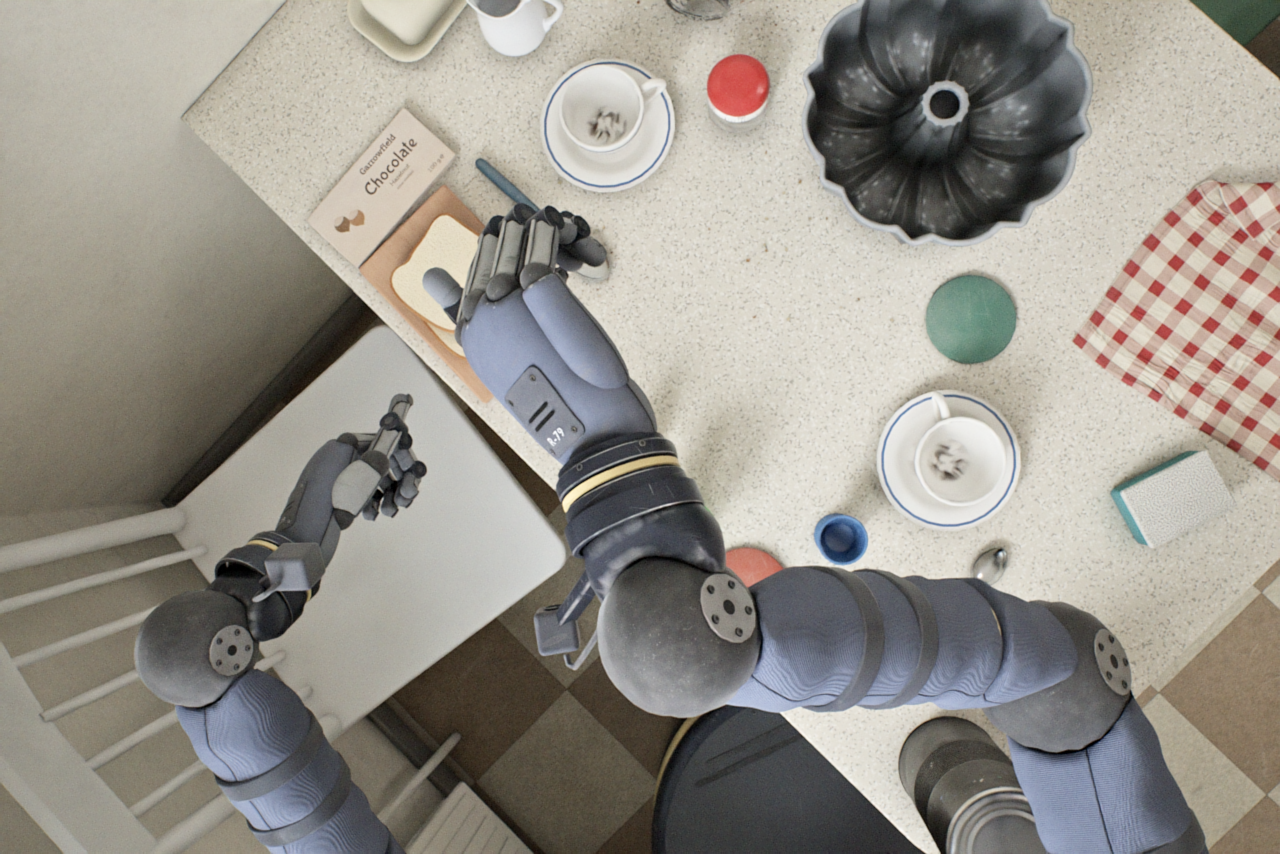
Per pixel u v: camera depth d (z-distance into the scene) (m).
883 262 0.938
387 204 0.973
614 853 1.705
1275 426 0.902
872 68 0.931
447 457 1.276
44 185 0.932
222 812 1.025
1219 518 0.907
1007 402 0.926
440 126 0.980
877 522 0.936
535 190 0.970
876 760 0.933
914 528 0.932
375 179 0.974
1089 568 0.917
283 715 0.602
